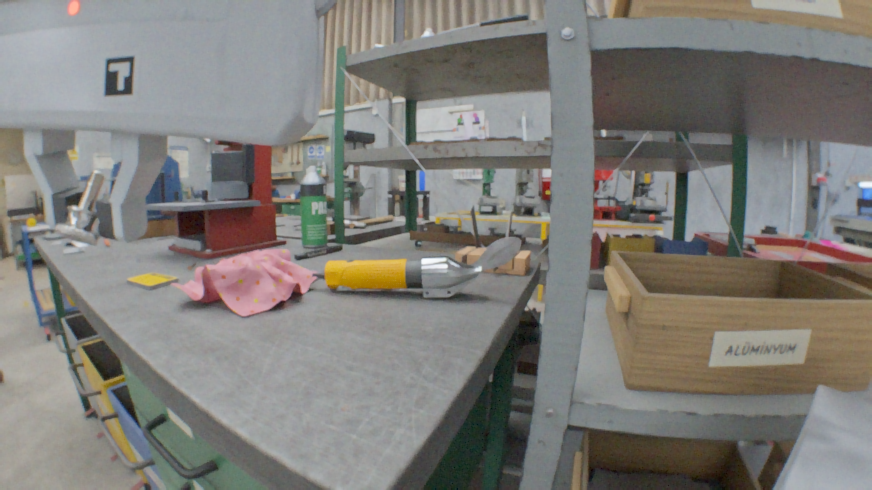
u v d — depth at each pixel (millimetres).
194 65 88
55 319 1871
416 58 838
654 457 466
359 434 176
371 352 284
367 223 1290
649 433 244
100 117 86
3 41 66
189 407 194
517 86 1060
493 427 654
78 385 632
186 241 690
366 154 878
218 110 93
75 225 96
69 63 78
